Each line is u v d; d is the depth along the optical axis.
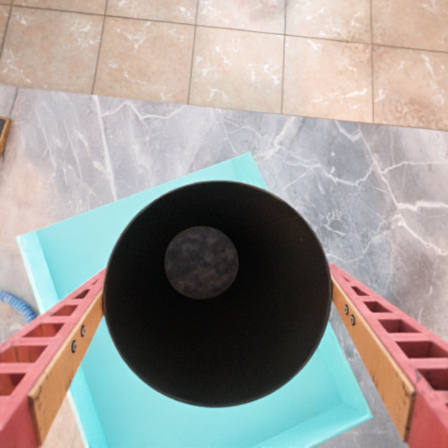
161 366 0.160
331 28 1.530
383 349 0.104
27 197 0.578
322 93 1.463
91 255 0.439
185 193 0.154
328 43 1.513
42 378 0.094
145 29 1.475
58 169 0.591
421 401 0.086
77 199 0.582
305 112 1.440
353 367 0.554
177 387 0.151
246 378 0.161
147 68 1.438
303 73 1.477
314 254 0.155
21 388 0.089
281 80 1.464
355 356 0.558
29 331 0.114
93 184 0.589
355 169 0.623
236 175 0.471
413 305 0.580
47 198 0.580
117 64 1.434
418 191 0.621
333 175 0.618
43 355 0.101
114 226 0.449
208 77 1.447
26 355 0.108
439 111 1.478
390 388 0.099
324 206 0.605
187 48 1.468
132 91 1.414
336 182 0.615
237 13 1.517
